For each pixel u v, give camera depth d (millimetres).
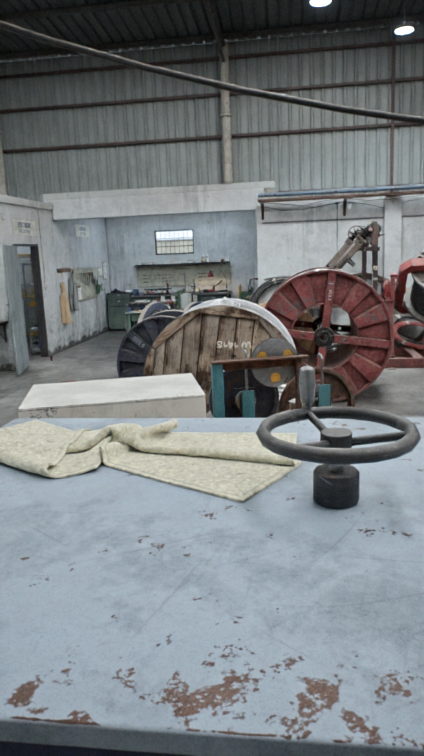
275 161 11161
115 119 11367
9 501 951
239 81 10960
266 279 11199
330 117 10879
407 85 10603
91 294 13743
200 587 683
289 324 7098
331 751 464
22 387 8733
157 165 11436
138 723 488
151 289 14613
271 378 2861
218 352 5124
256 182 11026
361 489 940
